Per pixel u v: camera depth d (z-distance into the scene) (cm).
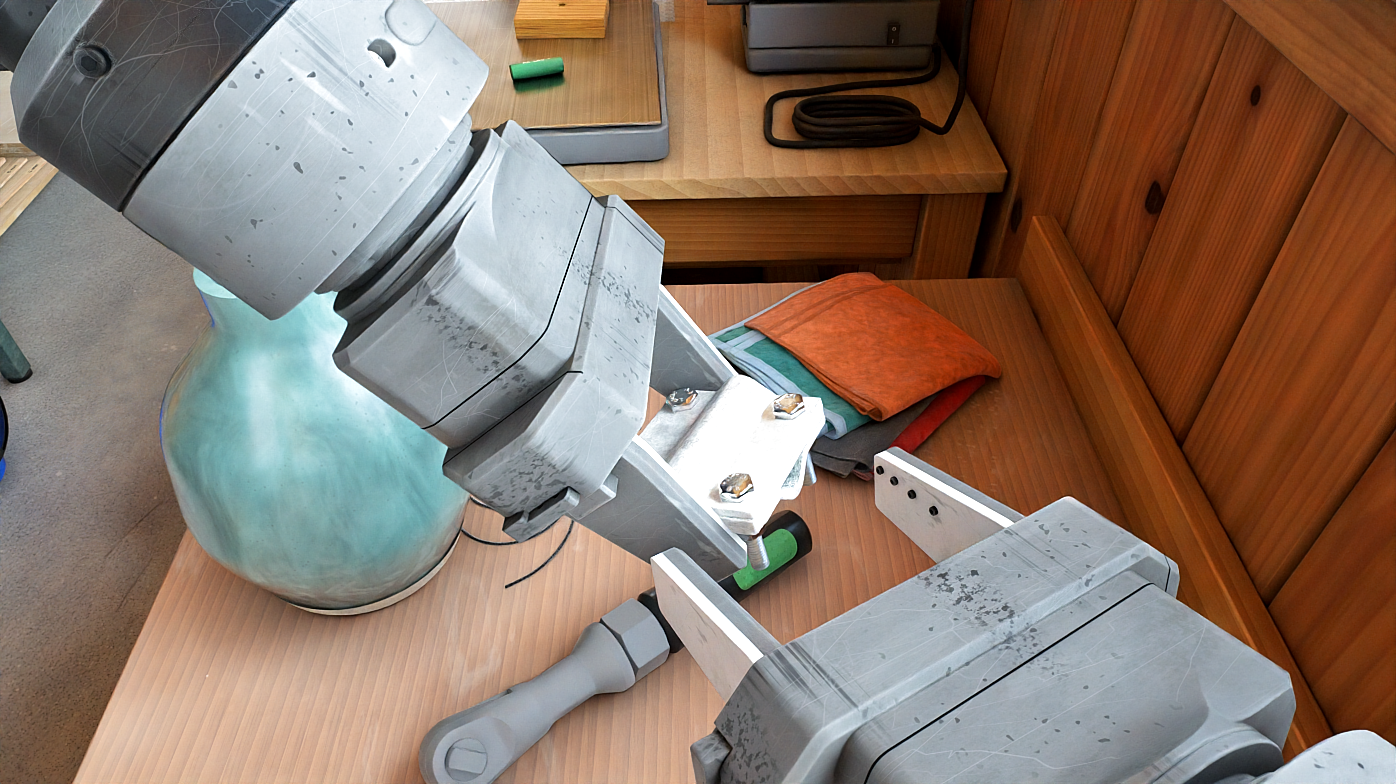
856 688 18.5
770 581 57.0
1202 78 53.2
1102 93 65.8
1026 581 20.5
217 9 19.0
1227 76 50.8
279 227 20.8
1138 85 60.6
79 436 186.4
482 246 22.8
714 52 101.8
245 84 19.4
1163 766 15.8
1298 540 45.8
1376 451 40.8
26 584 160.8
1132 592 20.2
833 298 72.2
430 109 21.5
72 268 227.7
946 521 26.0
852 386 64.3
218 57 19.1
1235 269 50.5
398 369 23.4
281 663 53.2
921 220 88.8
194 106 19.3
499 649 53.8
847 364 66.2
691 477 28.0
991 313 75.3
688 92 95.0
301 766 48.9
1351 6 39.5
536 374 23.3
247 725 50.5
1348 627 42.4
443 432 24.7
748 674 19.4
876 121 85.2
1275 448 47.4
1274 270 47.1
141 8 18.4
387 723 50.6
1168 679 18.2
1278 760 17.5
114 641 152.6
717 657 23.1
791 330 69.2
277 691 52.0
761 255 92.2
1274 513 47.6
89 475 178.9
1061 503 22.5
